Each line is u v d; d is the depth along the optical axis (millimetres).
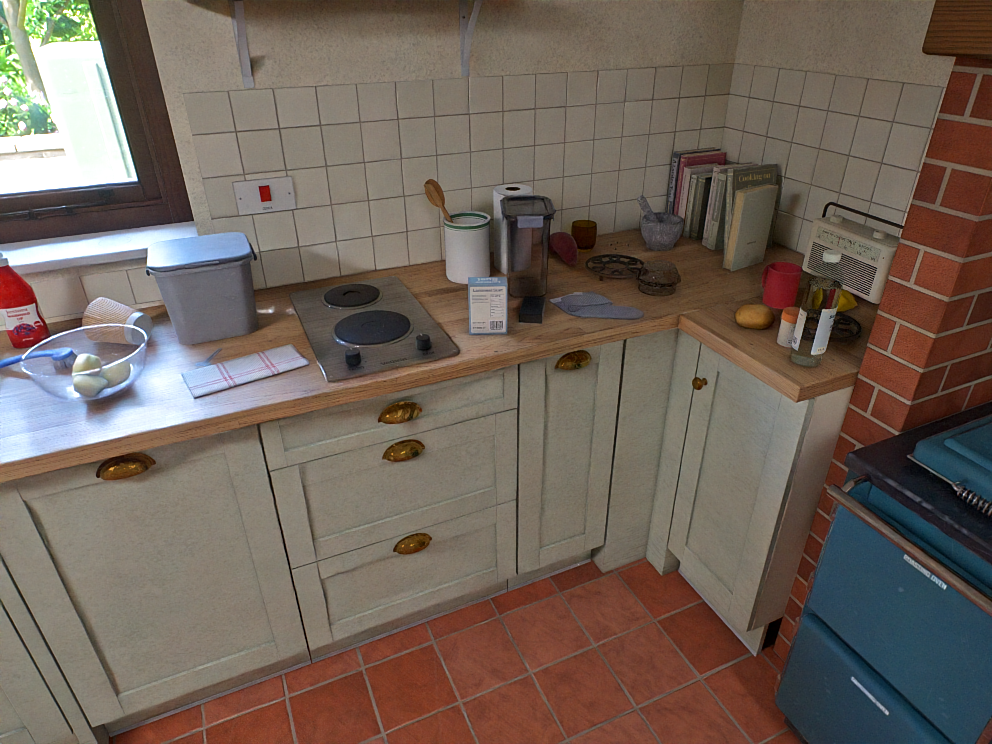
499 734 1642
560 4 1800
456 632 1908
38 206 1655
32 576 1297
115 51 1578
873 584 1217
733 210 1833
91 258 1575
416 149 1808
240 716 1687
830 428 1460
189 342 1513
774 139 2027
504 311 1525
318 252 1825
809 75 1868
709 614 1956
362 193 1801
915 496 1134
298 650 1689
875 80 1695
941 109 1133
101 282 1632
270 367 1415
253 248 1747
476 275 1820
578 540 1963
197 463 1343
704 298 1733
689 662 1818
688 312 1663
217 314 1505
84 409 1283
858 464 1225
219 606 1530
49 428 1227
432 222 1925
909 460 1199
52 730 1483
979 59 1064
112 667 1483
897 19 1619
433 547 1734
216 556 1464
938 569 1038
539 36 1816
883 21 1652
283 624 1627
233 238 1557
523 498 1781
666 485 1950
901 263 1259
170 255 1457
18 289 1449
